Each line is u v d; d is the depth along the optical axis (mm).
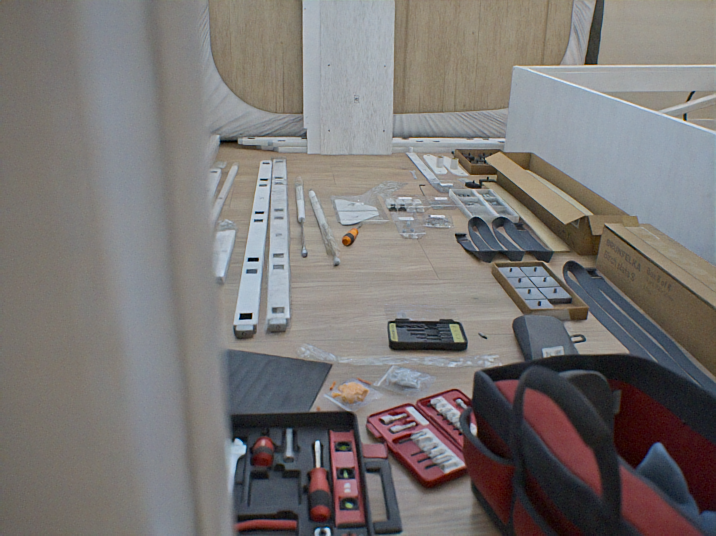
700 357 1362
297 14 2943
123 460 180
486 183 2570
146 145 200
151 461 198
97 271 158
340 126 2965
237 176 2613
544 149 2621
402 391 1242
